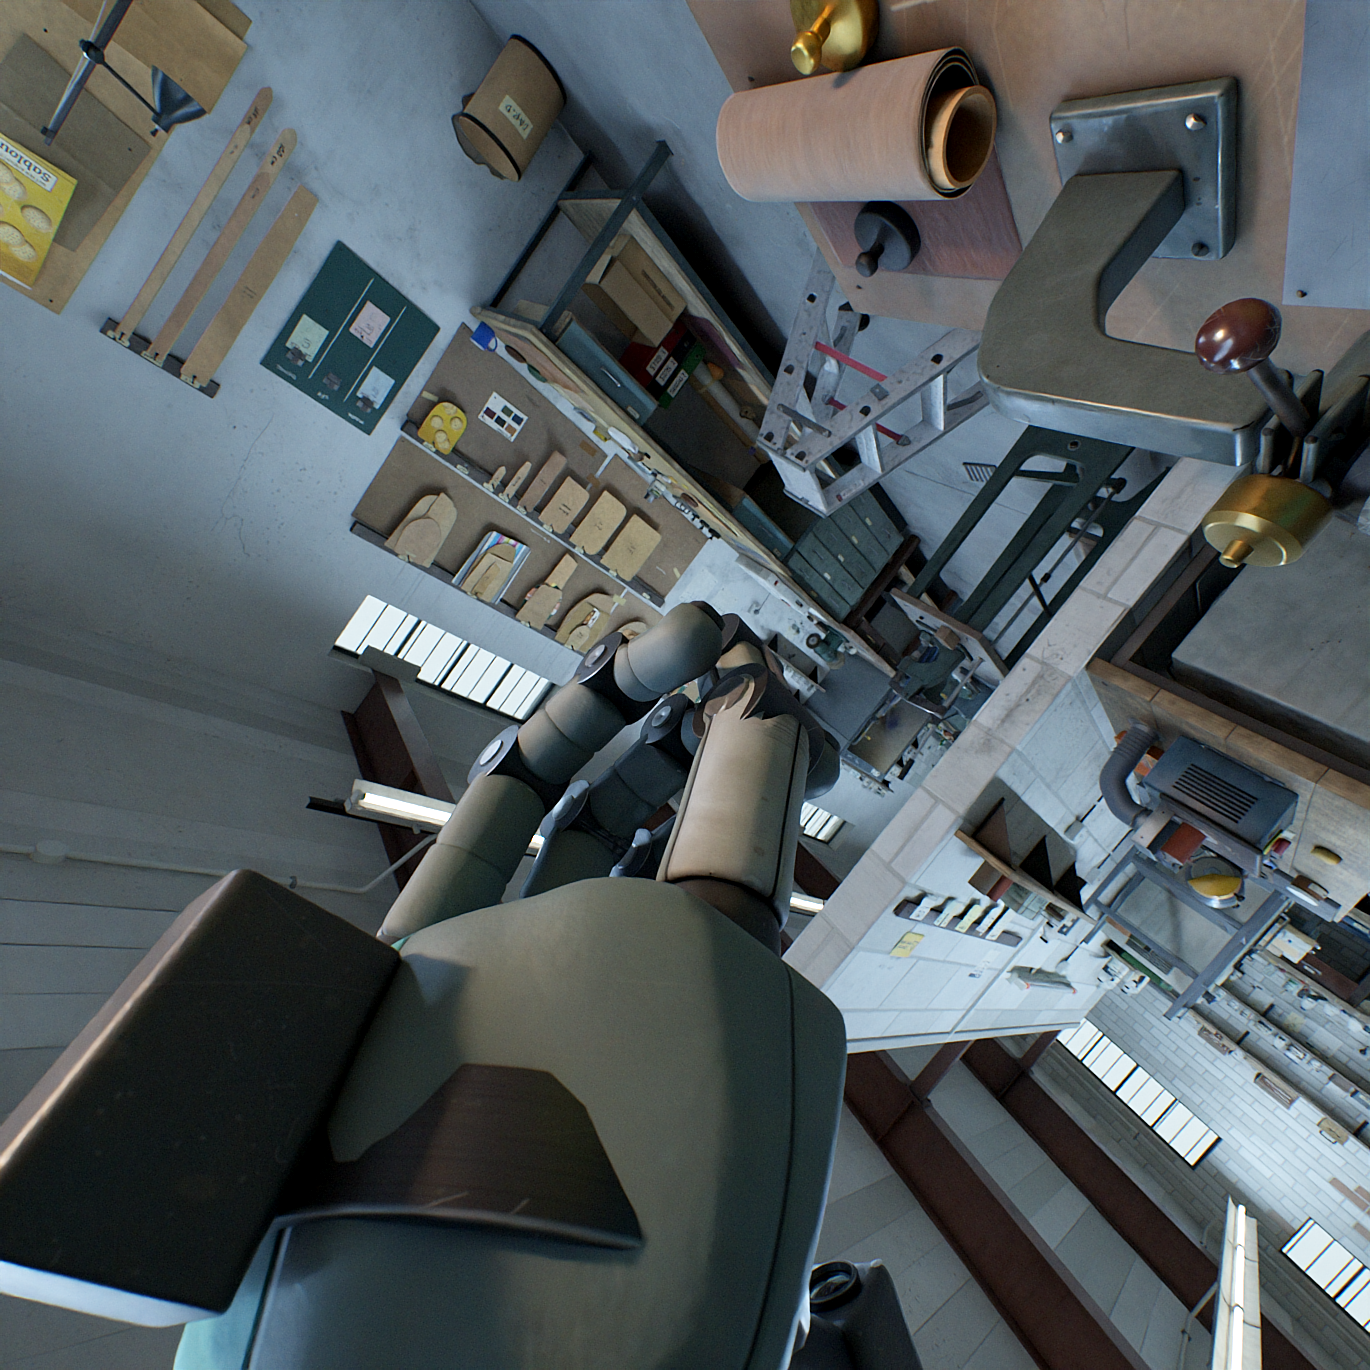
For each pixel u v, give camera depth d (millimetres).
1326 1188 5353
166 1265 53
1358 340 362
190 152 2414
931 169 533
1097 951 3974
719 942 75
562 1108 63
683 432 4030
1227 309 248
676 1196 60
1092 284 466
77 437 2603
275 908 70
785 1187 65
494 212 2974
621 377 2870
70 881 1888
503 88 2581
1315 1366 3812
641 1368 54
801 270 2681
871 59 564
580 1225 57
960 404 2357
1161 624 1853
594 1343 54
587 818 135
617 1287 56
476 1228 57
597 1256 57
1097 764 2161
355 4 2463
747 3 600
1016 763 1763
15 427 2506
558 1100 64
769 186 679
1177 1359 3564
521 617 3957
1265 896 3088
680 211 2913
